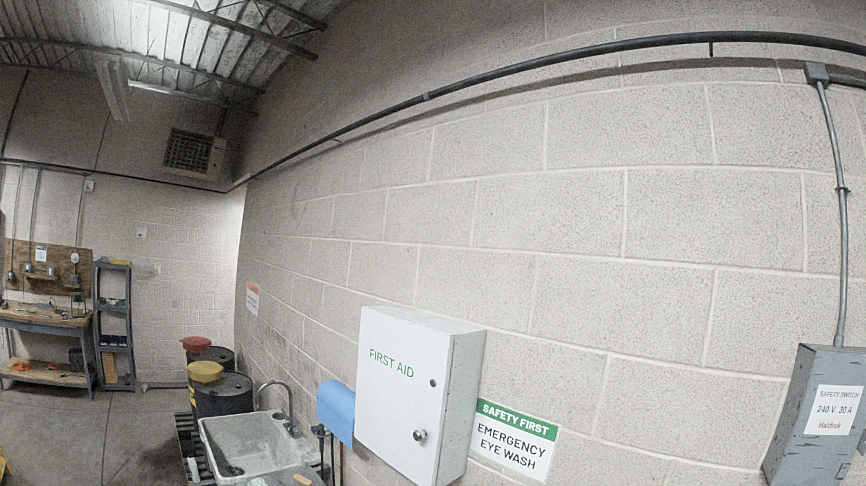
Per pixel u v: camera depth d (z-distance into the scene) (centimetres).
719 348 44.7
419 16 116.7
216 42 198.0
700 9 45.7
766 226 40.1
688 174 51.7
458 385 73.8
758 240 41.2
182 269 303.5
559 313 69.0
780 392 33.7
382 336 86.1
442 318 90.3
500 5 87.3
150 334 269.7
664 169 55.3
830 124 26.6
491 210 84.2
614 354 59.6
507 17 85.1
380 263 113.7
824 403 21.7
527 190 77.4
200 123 301.5
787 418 29.0
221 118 306.9
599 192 65.0
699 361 47.1
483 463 76.7
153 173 265.3
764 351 38.0
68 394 151.2
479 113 89.9
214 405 158.5
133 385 227.4
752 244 42.1
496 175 84.3
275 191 206.2
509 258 79.1
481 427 78.7
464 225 89.8
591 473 57.4
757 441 34.5
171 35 170.1
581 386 63.1
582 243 66.9
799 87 31.7
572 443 62.0
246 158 298.6
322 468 123.1
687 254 51.4
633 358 56.7
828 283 29.3
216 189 330.2
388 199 114.3
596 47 57.9
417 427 74.2
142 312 262.9
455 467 76.1
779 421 31.9
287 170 193.7
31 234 140.8
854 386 17.3
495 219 83.1
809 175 32.7
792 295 35.2
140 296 261.5
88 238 206.7
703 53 47.3
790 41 27.3
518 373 73.9
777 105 36.6
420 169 104.4
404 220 107.1
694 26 47.7
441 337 71.9
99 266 204.0
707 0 43.8
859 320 22.4
